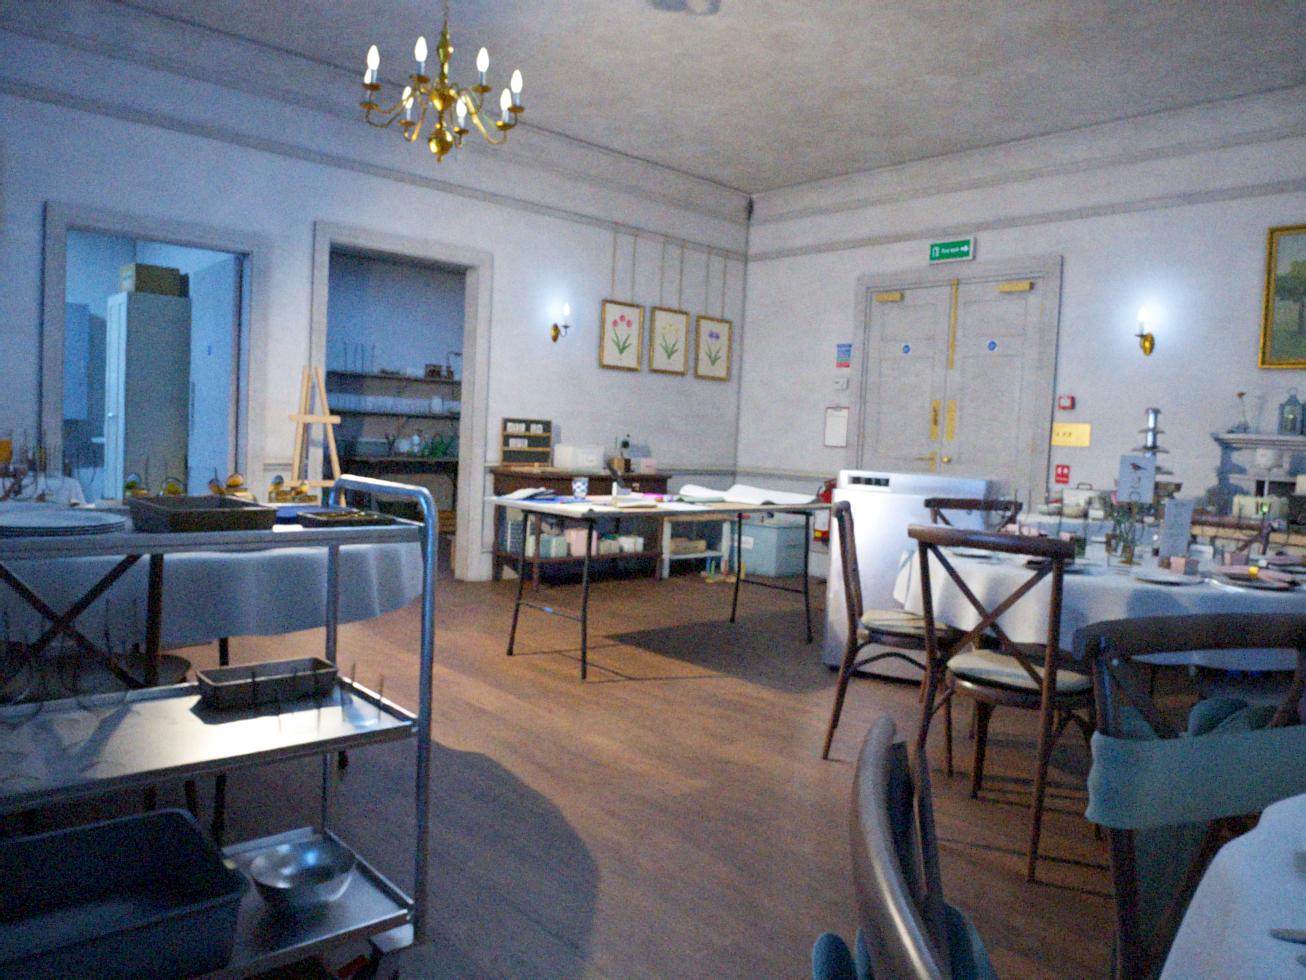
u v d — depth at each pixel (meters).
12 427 4.679
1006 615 2.663
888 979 0.398
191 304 6.465
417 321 9.531
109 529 1.364
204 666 4.003
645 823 2.623
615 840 2.503
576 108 6.034
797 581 7.321
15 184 4.602
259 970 1.510
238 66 5.228
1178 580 2.492
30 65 4.599
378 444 8.600
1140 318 5.647
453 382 9.682
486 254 6.444
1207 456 5.500
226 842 2.359
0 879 1.597
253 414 5.481
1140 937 1.123
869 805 0.542
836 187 7.397
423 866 1.704
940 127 6.032
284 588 2.297
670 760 3.147
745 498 4.897
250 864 1.862
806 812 2.755
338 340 8.985
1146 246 5.751
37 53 4.614
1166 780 1.128
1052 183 6.194
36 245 4.686
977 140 6.244
